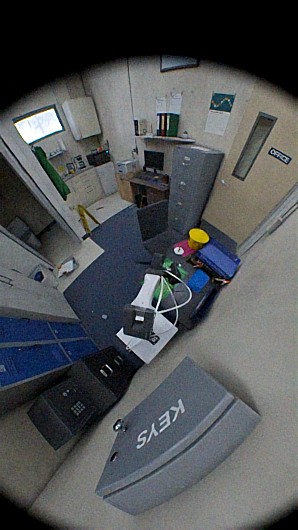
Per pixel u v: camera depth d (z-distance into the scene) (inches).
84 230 67.59
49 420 13.27
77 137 33.46
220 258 32.48
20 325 20.91
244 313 12.64
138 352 26.66
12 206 40.19
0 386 8.23
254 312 10.74
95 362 32.58
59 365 24.73
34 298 32.05
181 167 34.31
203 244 34.85
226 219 54.47
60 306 46.93
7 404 9.76
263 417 3.17
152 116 23.16
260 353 6.55
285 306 6.77
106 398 25.35
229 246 68.47
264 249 18.96
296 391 2.71
